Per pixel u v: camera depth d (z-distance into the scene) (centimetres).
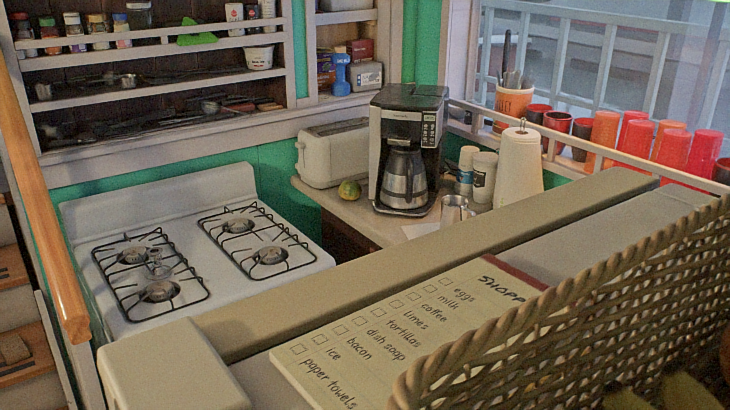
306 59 206.4
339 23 231.2
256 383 36.6
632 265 29.6
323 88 229.7
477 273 46.6
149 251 156.4
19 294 188.1
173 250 170.7
